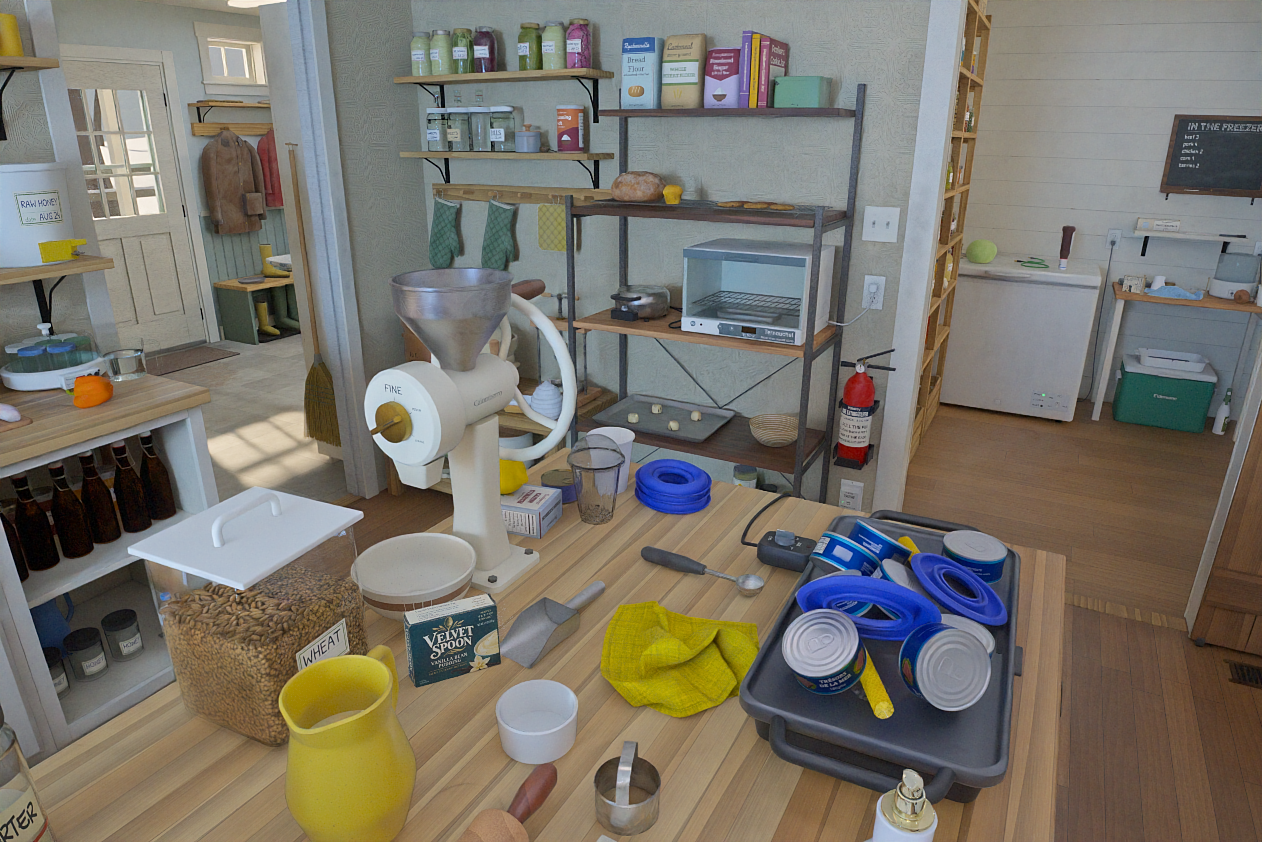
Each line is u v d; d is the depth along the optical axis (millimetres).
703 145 2813
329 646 878
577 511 1393
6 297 2113
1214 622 2439
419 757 836
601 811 748
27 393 2010
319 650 864
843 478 2951
